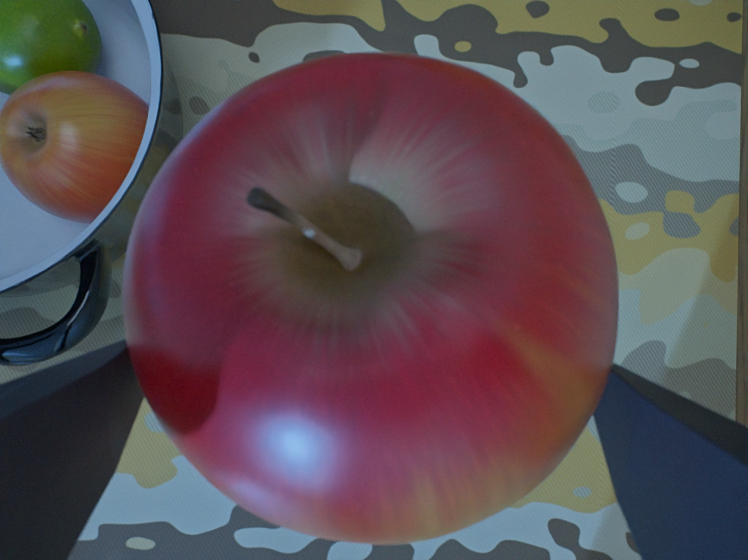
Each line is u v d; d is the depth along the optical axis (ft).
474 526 1.149
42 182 0.947
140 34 1.168
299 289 0.250
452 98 0.260
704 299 1.214
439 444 0.237
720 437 0.247
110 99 0.976
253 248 0.261
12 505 0.237
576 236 0.255
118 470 1.122
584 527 1.160
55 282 1.029
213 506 1.126
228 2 1.215
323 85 0.280
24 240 1.145
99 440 0.292
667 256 1.218
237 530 1.124
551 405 0.249
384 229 0.272
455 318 0.229
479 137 0.252
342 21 1.225
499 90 0.272
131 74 1.186
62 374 0.275
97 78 0.996
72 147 0.933
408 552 1.138
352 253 0.281
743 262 1.229
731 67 1.262
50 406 0.253
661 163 1.235
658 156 1.236
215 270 0.256
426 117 0.259
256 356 0.237
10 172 0.963
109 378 0.296
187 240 0.263
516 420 0.243
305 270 0.264
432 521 0.262
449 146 0.252
